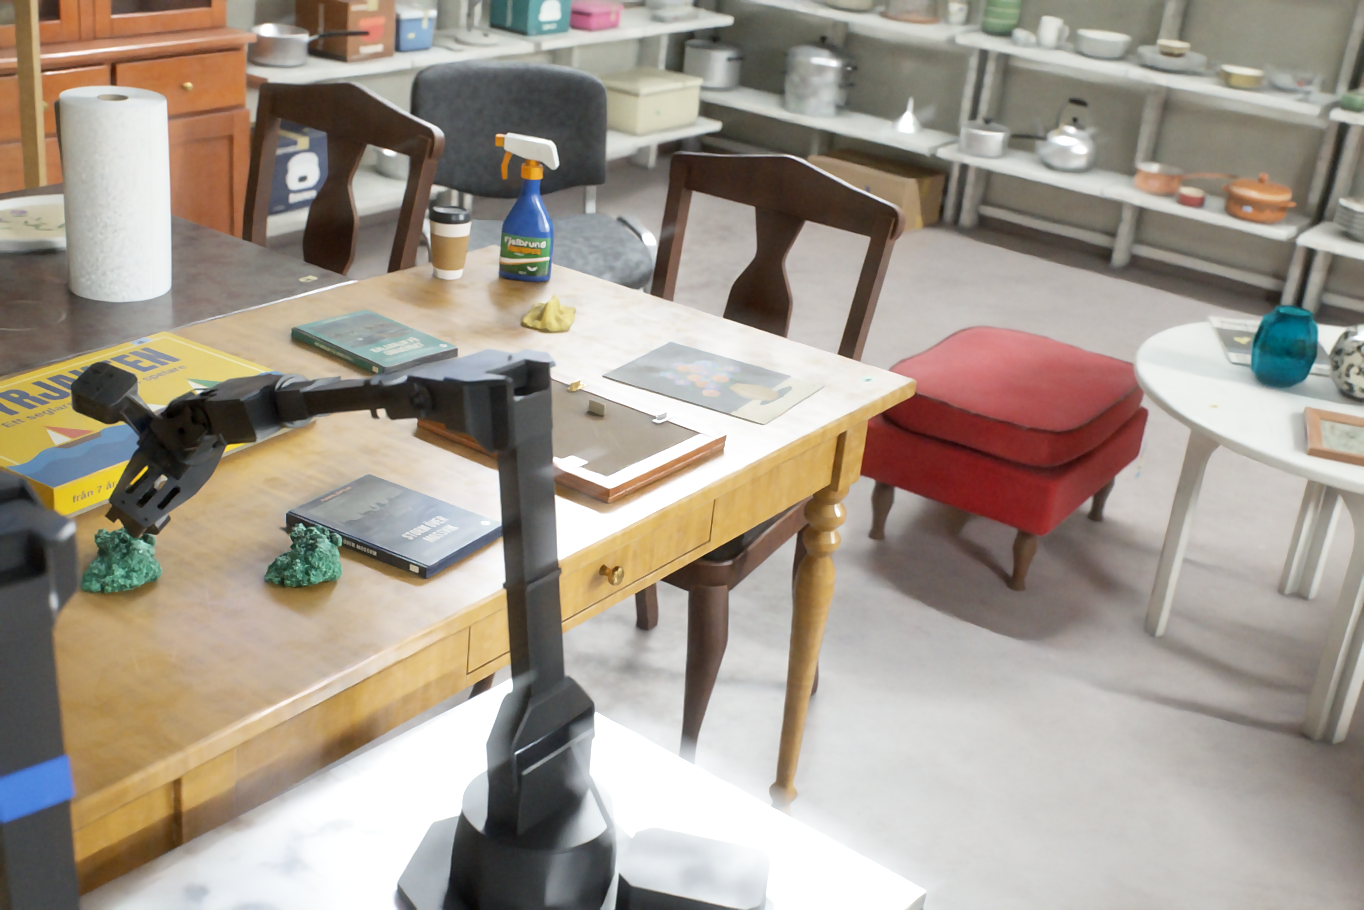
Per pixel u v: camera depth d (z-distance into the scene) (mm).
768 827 1482
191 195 4292
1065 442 3336
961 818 2717
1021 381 3528
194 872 1353
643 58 6364
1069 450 3355
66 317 2319
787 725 2585
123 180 2328
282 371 2186
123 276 2382
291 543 1750
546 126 4017
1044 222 5981
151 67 4061
